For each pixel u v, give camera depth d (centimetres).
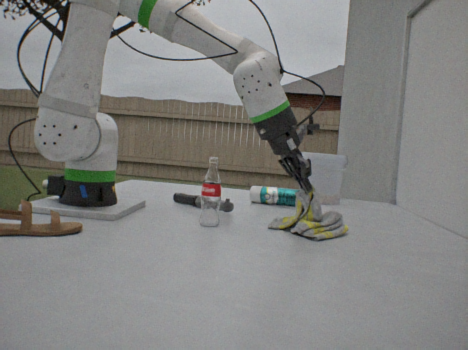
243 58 105.7
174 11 105.1
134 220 103.1
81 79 90.0
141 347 42.4
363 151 278.3
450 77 132.5
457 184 121.7
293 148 99.0
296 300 58.6
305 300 58.9
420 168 151.8
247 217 119.3
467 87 120.4
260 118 96.5
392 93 220.3
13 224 83.5
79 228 86.4
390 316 55.5
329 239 99.2
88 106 91.9
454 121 127.0
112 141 109.8
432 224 132.7
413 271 77.7
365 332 50.0
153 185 175.8
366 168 265.7
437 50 144.9
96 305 51.6
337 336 48.4
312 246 90.9
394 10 229.8
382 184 225.2
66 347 41.3
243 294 59.3
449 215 125.2
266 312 53.6
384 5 253.5
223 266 71.6
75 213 101.2
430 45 151.9
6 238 78.2
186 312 51.7
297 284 65.3
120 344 42.7
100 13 90.5
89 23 89.9
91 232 87.8
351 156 318.5
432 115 144.6
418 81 161.3
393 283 69.7
